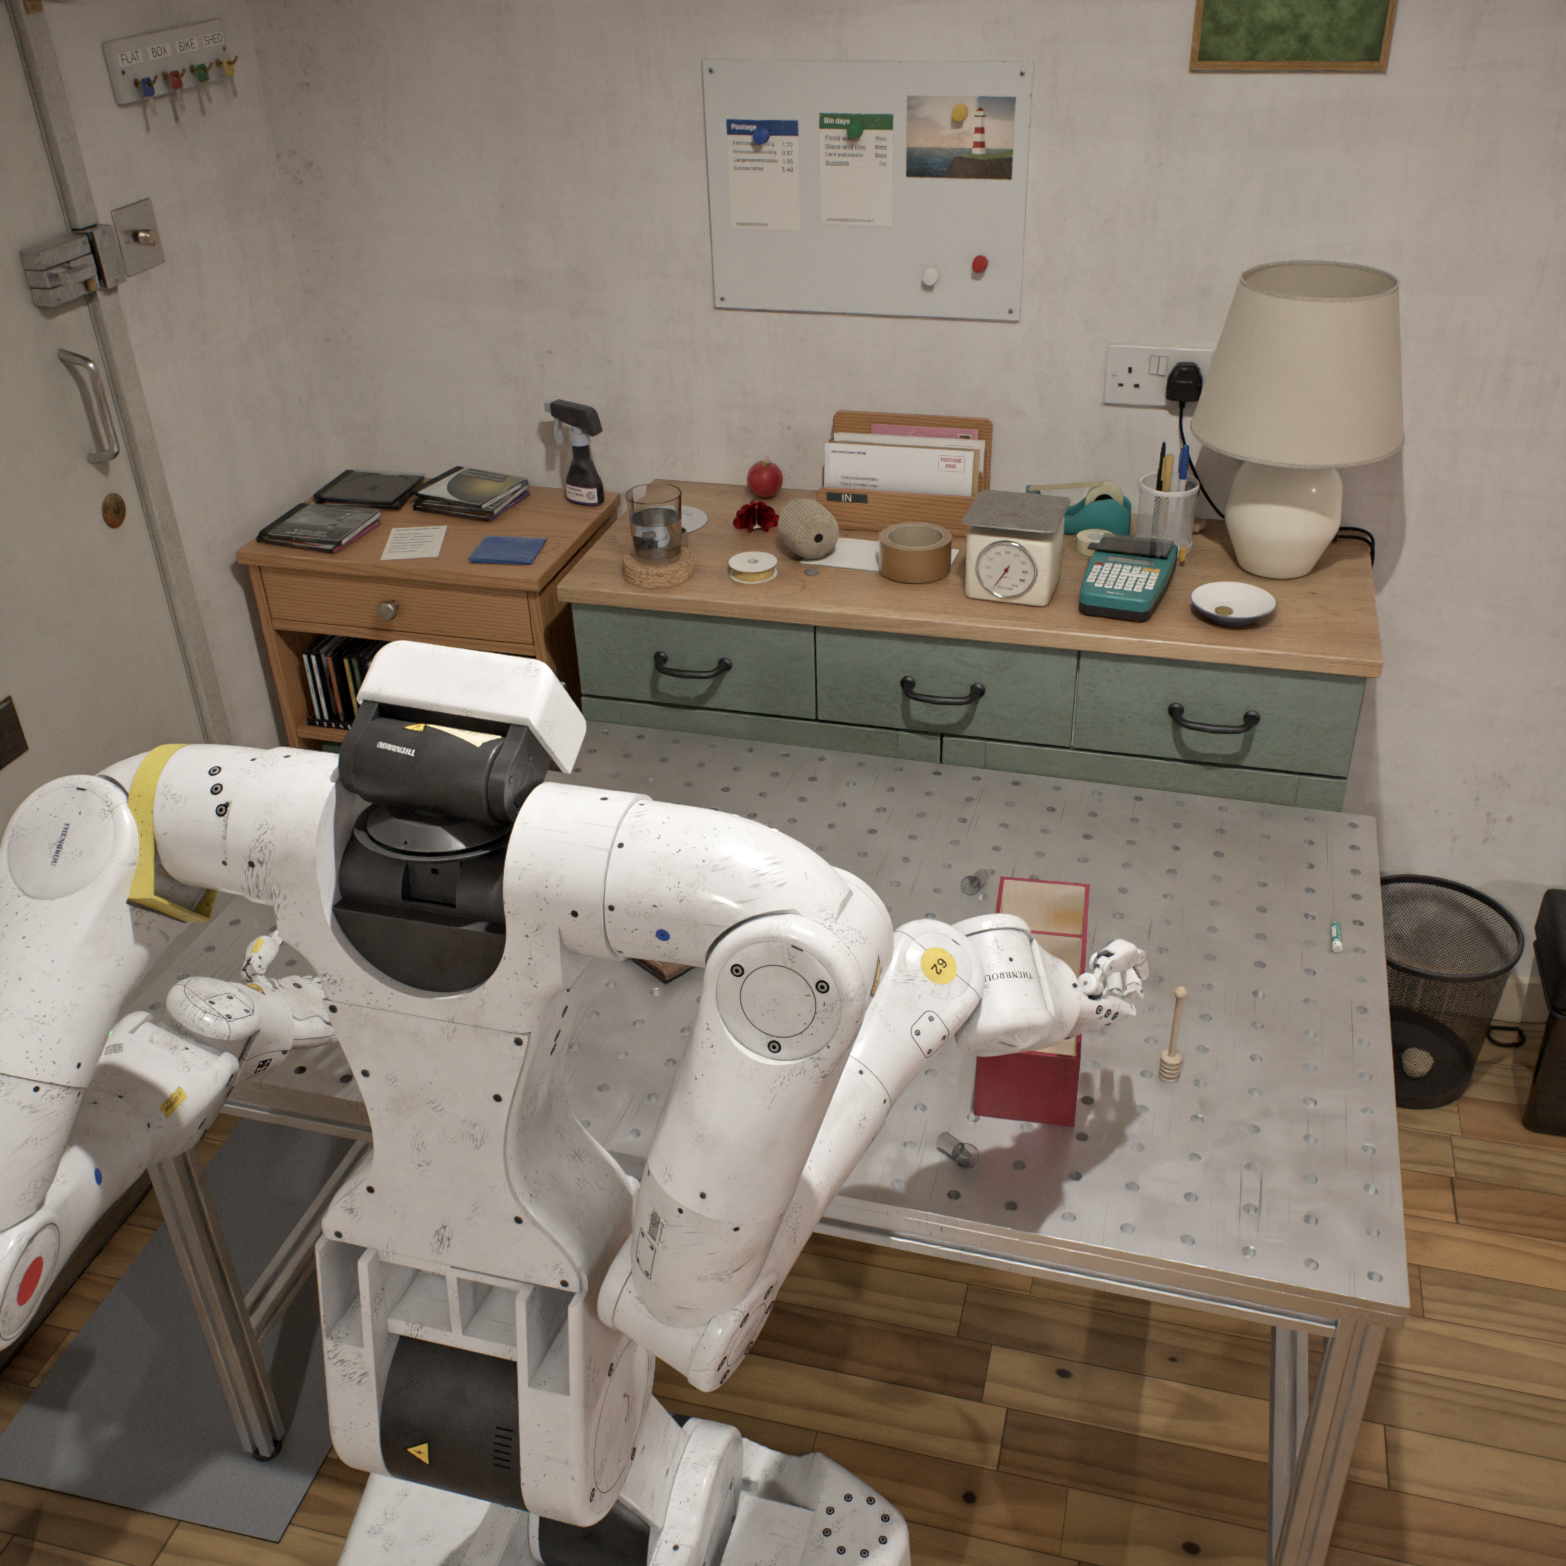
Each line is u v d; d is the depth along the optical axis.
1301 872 1.797
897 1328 2.112
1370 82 1.952
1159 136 2.046
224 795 0.954
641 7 2.131
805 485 2.439
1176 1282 1.337
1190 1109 1.476
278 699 2.555
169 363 2.193
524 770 0.922
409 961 0.955
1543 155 1.945
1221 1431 1.967
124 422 2.111
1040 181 2.114
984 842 1.866
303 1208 2.317
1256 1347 2.071
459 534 2.370
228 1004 1.303
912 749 2.156
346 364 2.539
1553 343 2.054
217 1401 2.037
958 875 1.810
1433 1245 2.209
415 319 2.464
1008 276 2.182
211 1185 2.364
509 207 2.328
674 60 2.156
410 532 2.379
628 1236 1.092
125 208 2.065
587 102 2.217
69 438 2.016
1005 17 2.020
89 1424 2.015
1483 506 2.187
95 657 2.112
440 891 0.956
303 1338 2.119
